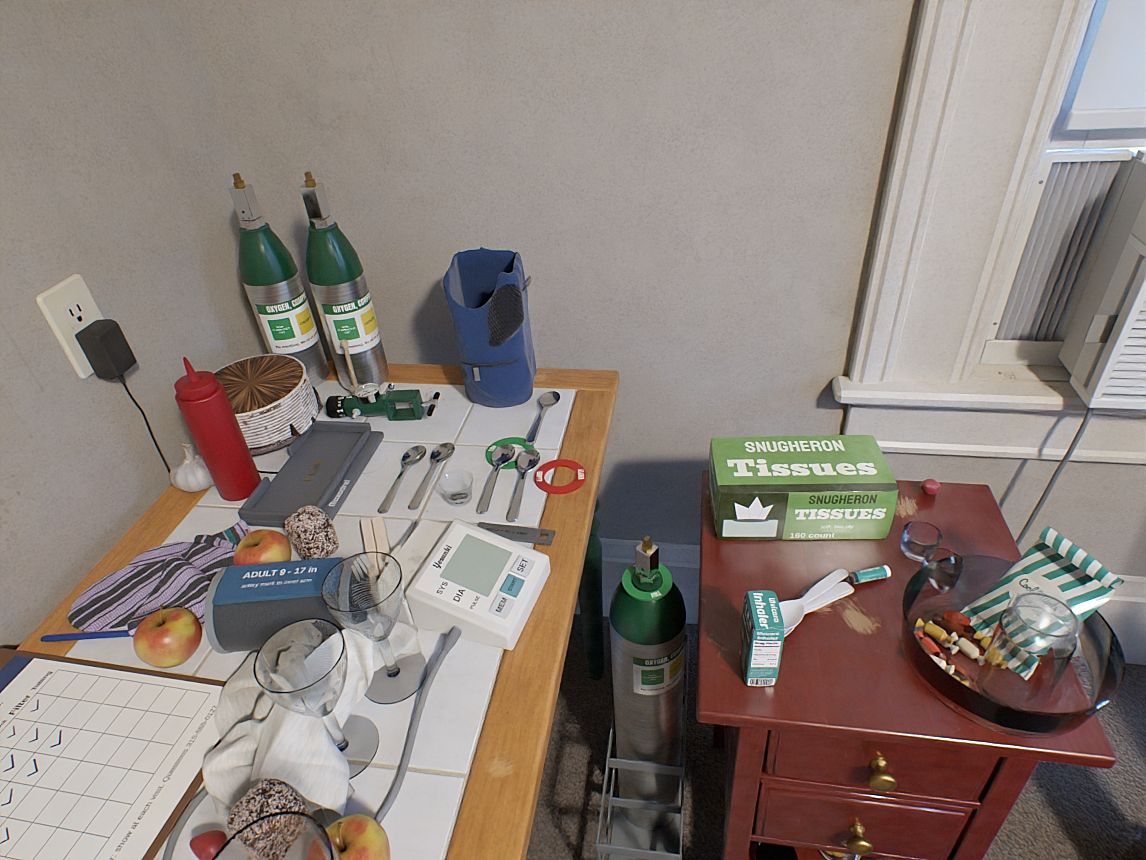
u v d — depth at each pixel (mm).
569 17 989
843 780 823
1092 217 1098
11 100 803
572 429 1052
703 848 1281
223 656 762
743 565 920
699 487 1449
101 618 810
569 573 826
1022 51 922
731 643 826
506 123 1084
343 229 1229
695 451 1397
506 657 739
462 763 651
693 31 976
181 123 1057
